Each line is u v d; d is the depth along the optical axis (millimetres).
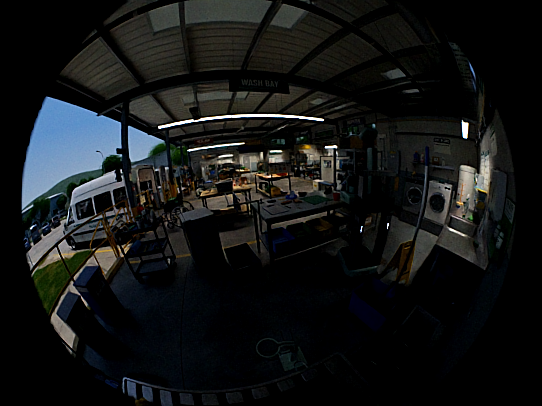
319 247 2488
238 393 235
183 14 637
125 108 2120
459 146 1258
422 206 629
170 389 167
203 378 592
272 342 1022
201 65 2459
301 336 1054
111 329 663
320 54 2336
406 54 1099
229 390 242
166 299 1445
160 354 698
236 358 850
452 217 940
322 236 2092
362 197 1281
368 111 6218
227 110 6473
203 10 780
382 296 847
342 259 1729
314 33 1589
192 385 488
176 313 1268
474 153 862
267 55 2492
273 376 677
